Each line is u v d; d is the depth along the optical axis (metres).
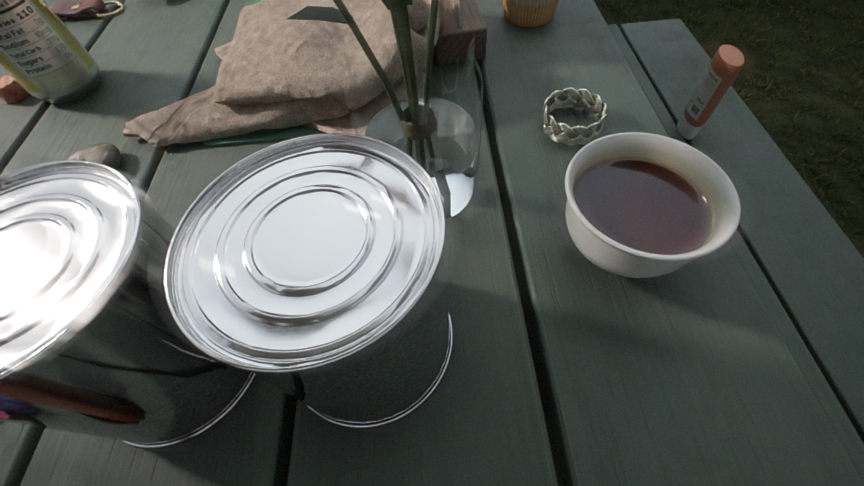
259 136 0.349
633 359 0.227
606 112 0.341
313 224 0.152
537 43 0.403
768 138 0.699
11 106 0.403
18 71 0.361
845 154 1.259
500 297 0.254
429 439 0.212
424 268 0.138
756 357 0.224
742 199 0.632
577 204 0.235
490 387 0.224
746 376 0.219
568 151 0.319
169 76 0.414
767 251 0.579
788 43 1.585
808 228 0.595
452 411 0.219
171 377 0.179
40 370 0.132
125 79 0.416
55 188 0.172
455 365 0.232
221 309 0.135
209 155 0.344
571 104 0.344
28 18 0.342
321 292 0.136
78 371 0.142
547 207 0.290
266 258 0.145
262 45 0.346
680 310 0.241
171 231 0.182
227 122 0.340
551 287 0.255
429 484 0.201
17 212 0.166
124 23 0.482
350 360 0.128
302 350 0.125
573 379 0.224
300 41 0.330
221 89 0.336
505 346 0.236
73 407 0.153
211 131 0.343
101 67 0.432
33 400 0.139
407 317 0.133
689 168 0.236
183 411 0.198
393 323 0.124
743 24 1.675
